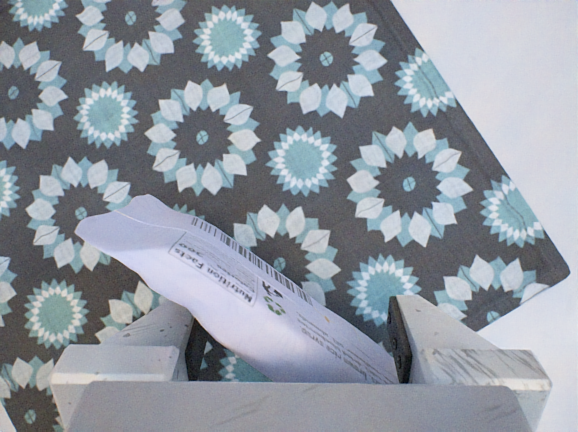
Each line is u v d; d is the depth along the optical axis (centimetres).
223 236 14.9
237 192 22.9
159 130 23.5
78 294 23.3
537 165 21.9
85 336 23.2
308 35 23.1
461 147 22.1
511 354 11.1
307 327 12.6
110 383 9.6
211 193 23.1
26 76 24.3
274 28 23.3
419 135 22.3
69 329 23.3
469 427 8.7
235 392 9.4
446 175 22.1
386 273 22.1
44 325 23.4
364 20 22.9
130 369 10.8
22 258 23.7
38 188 23.8
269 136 23.0
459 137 22.2
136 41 23.9
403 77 22.6
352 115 22.7
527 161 21.9
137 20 23.9
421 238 22.1
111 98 23.8
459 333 12.4
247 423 8.8
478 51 22.4
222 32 23.5
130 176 23.5
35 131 24.0
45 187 23.8
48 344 23.3
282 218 22.7
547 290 21.5
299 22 23.2
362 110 22.7
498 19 22.4
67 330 23.3
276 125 23.0
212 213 23.0
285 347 11.9
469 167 22.1
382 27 22.8
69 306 23.3
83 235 10.4
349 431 8.6
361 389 9.4
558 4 22.2
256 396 9.3
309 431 8.6
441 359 11.0
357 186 22.5
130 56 23.8
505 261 21.7
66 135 23.9
